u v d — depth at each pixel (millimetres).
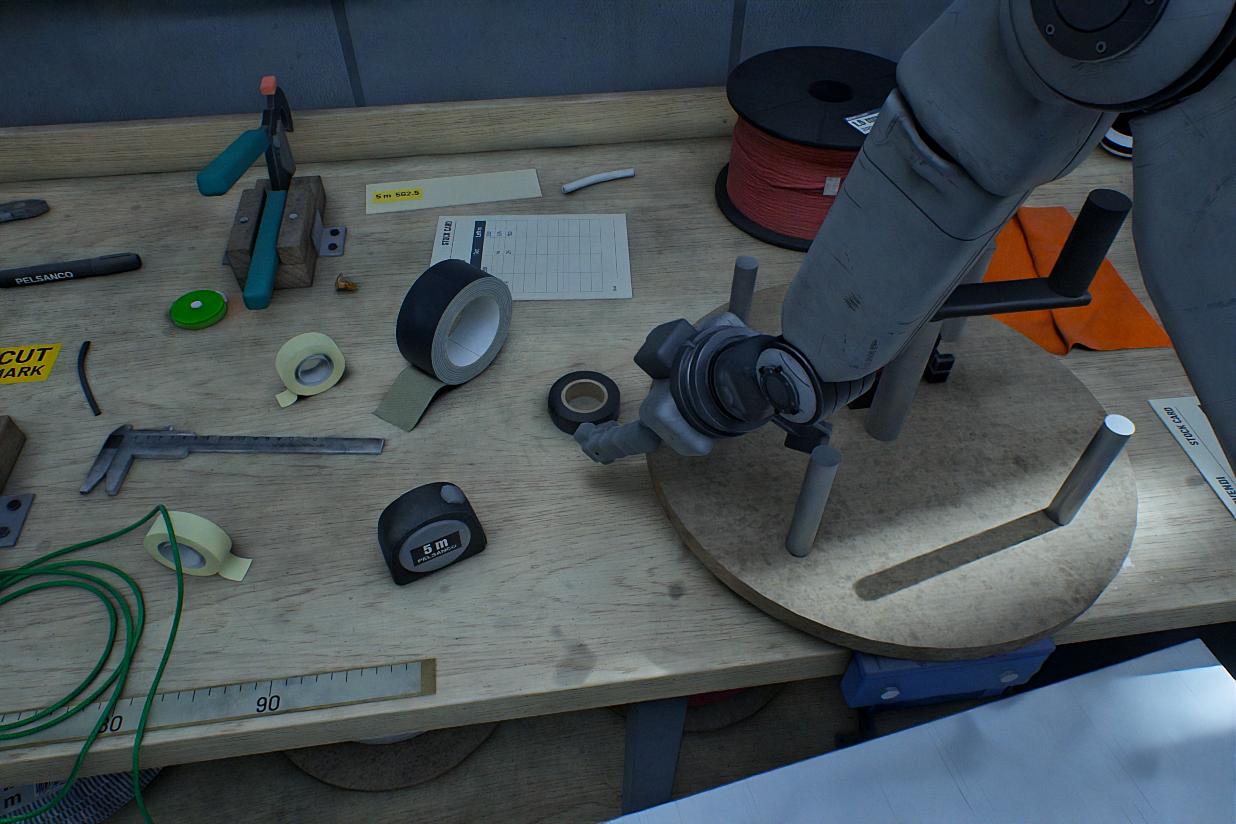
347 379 769
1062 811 578
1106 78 218
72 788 1078
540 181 999
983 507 622
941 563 588
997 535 605
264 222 850
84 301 840
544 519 666
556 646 592
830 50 954
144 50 919
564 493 683
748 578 578
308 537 652
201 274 871
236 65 945
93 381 764
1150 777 594
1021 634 552
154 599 613
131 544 645
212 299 827
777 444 661
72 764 548
